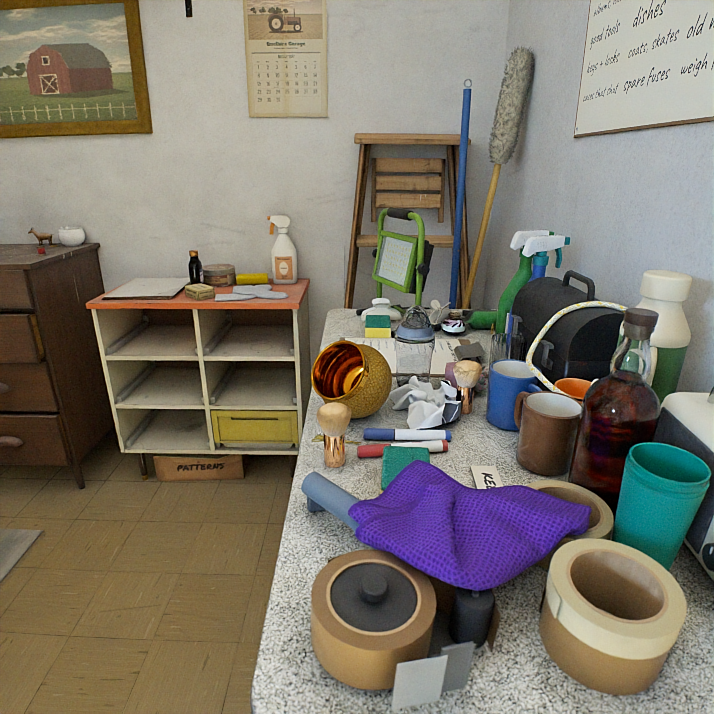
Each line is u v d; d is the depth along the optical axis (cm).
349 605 39.6
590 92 99.5
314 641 39.6
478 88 163.5
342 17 155.5
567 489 55.8
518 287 111.5
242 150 171.1
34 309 149.0
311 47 158.3
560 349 76.9
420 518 49.5
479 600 40.2
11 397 158.8
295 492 62.7
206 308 154.8
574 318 75.9
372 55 159.8
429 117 167.1
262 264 186.5
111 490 179.4
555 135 119.9
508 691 38.1
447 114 166.7
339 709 36.8
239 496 177.5
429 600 40.2
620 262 90.4
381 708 36.9
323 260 186.0
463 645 36.0
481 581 40.4
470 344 110.6
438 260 186.0
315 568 50.6
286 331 187.6
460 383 80.8
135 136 169.0
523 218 144.6
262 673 39.6
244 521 164.8
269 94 163.6
